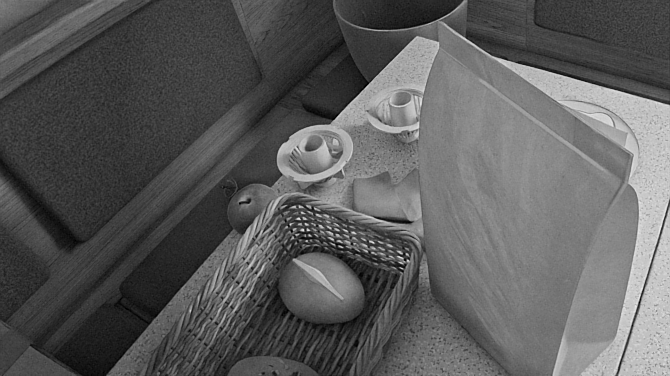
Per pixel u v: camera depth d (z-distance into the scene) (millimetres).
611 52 1398
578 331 500
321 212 567
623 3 1254
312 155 634
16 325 693
